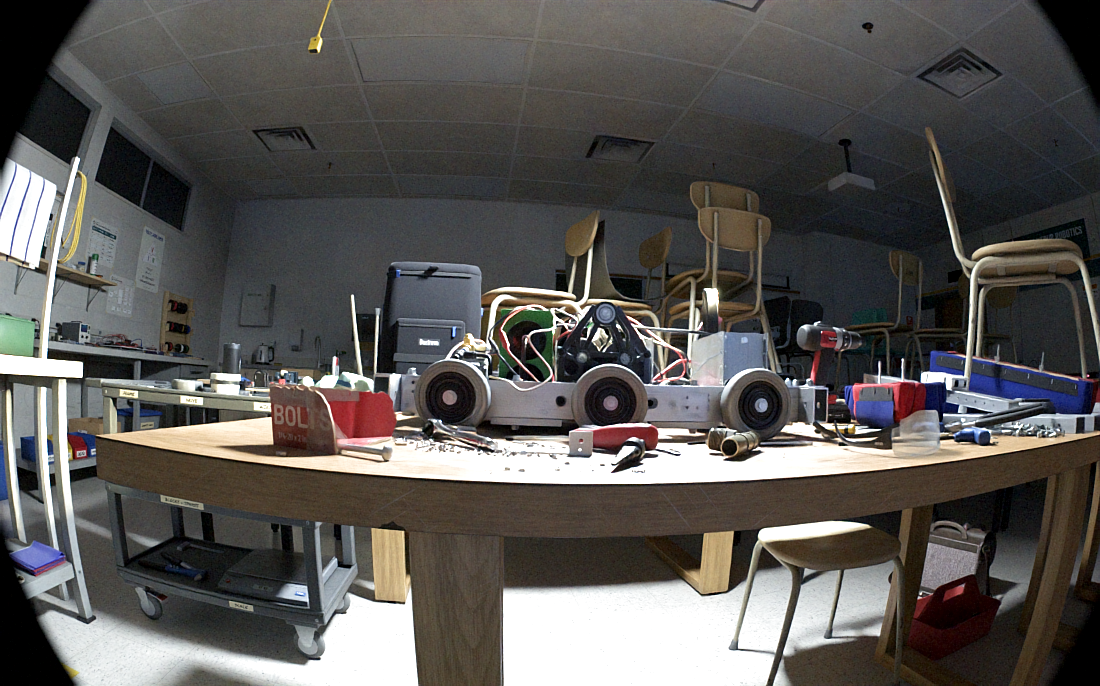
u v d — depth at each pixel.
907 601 1.133
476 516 0.369
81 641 0.795
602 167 4.947
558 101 3.698
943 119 3.028
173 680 0.849
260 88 3.135
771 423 0.703
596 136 4.655
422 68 3.180
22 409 1.990
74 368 0.989
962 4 1.748
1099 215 3.110
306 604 1.214
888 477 0.404
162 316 4.023
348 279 5.697
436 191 5.650
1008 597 1.304
